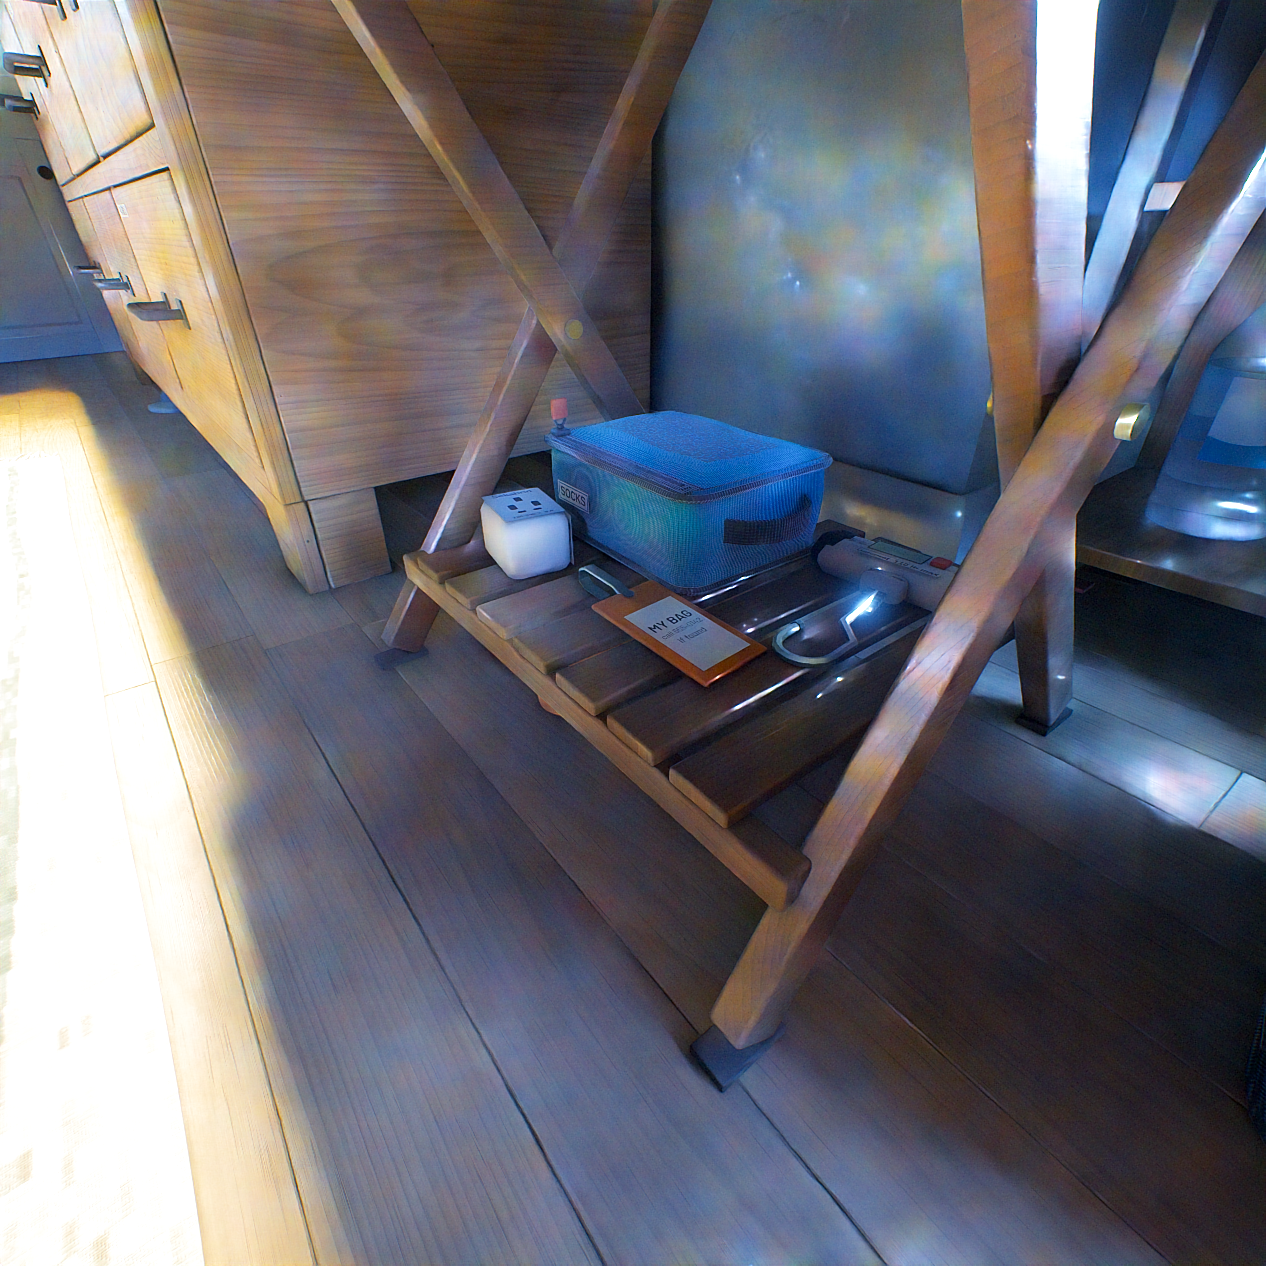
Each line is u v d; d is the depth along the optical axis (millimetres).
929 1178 275
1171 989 340
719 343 788
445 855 414
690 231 770
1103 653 597
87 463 1117
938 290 577
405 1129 291
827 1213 265
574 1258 255
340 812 446
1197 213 253
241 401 640
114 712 543
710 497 430
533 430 791
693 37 533
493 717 529
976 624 269
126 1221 264
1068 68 198
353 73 561
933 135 544
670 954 356
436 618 666
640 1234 260
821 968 349
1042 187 214
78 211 1334
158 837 431
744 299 740
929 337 595
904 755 276
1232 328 668
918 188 565
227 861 413
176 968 355
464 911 380
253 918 379
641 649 414
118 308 1384
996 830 426
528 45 631
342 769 481
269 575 753
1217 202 250
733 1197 269
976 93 202
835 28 579
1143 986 341
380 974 349
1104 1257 256
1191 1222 265
